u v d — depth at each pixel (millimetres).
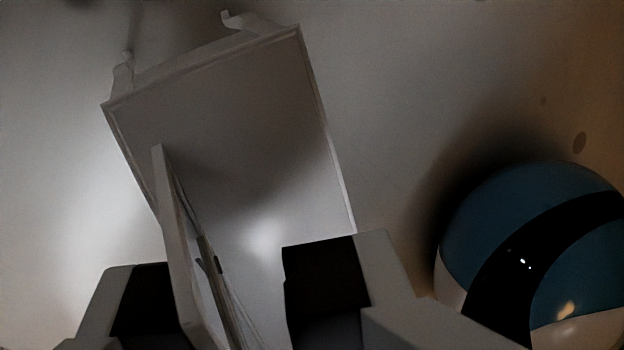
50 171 127
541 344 133
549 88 191
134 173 76
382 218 184
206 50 87
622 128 232
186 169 78
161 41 125
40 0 106
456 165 187
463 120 179
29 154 122
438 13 155
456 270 158
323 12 140
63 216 134
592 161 230
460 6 157
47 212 132
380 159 171
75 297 147
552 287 130
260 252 91
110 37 119
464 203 174
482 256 148
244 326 84
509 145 195
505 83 180
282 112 81
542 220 138
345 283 52
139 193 142
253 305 96
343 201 94
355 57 150
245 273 92
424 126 173
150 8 120
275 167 85
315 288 52
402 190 182
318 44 144
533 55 180
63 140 125
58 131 123
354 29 146
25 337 145
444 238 175
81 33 115
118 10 116
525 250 137
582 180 146
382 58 154
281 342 104
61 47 114
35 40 110
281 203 88
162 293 54
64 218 135
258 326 99
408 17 151
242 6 130
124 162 136
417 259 202
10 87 112
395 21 150
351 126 161
